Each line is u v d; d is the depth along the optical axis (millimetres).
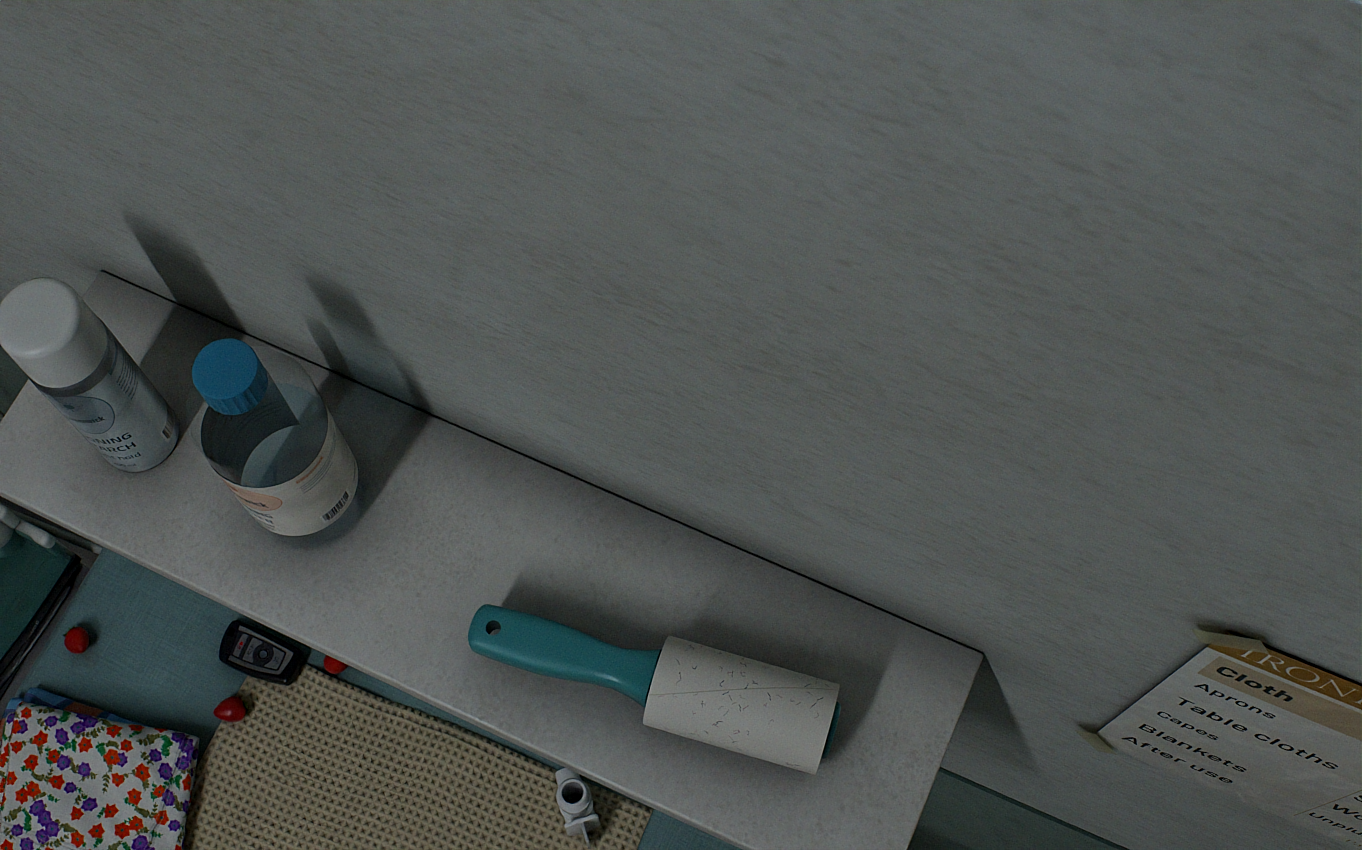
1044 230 484
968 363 584
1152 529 643
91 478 927
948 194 489
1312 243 429
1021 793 1152
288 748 1340
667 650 838
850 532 807
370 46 567
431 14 528
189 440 937
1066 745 985
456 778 1330
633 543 912
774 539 872
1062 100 423
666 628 892
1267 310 468
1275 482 561
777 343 642
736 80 484
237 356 750
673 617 895
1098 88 412
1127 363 533
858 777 859
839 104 472
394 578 904
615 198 591
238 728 1347
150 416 889
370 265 767
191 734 1345
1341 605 627
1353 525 563
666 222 590
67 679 1364
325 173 690
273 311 903
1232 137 405
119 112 732
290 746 1341
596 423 829
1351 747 760
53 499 922
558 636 853
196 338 964
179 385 951
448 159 623
